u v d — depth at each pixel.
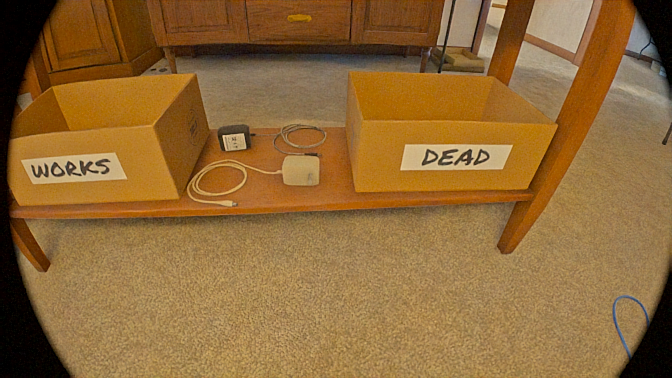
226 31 1.450
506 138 0.502
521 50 2.585
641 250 0.707
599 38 0.398
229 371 0.470
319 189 0.556
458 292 0.612
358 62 1.900
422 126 0.476
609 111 1.532
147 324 0.517
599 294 0.603
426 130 0.481
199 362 0.475
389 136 0.483
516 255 0.696
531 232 0.758
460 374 0.480
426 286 0.623
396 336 0.533
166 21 1.383
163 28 1.394
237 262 0.650
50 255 0.611
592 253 0.701
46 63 1.385
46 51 1.350
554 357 0.497
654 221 0.802
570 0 2.339
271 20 1.443
